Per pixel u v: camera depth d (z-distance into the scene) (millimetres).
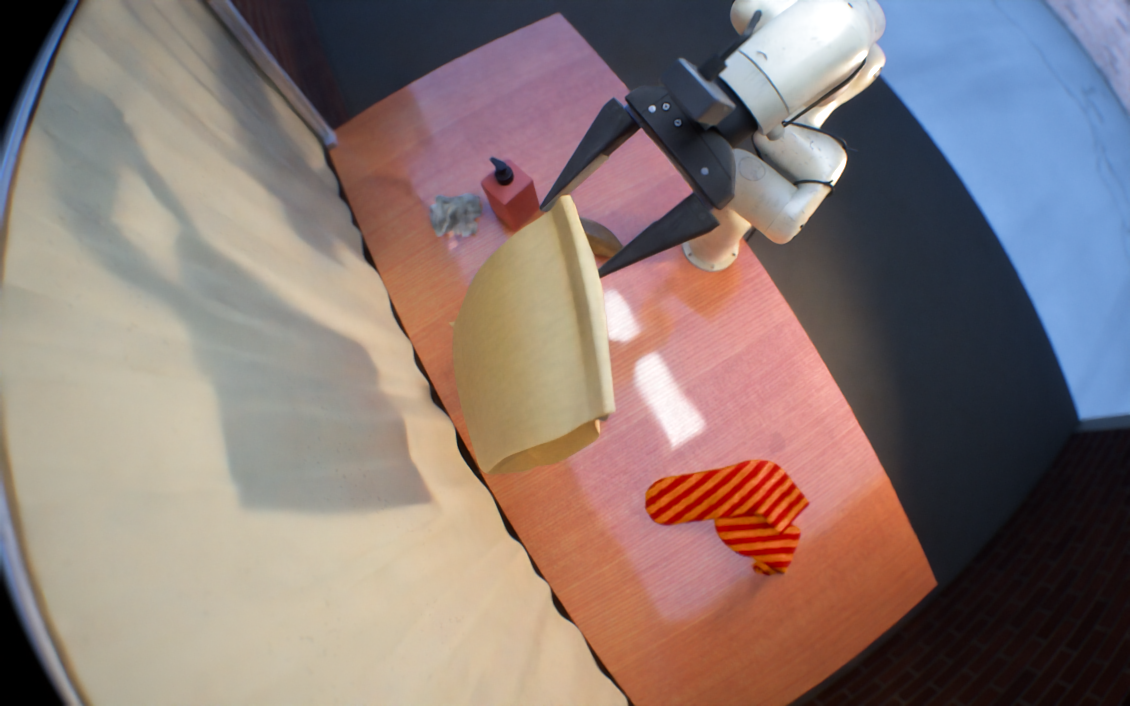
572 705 572
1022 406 1671
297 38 1376
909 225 1800
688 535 888
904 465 1633
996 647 1033
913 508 1604
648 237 402
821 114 652
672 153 370
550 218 446
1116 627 638
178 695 125
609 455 912
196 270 335
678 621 858
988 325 1731
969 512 1596
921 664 1242
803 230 1784
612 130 390
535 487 901
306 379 469
